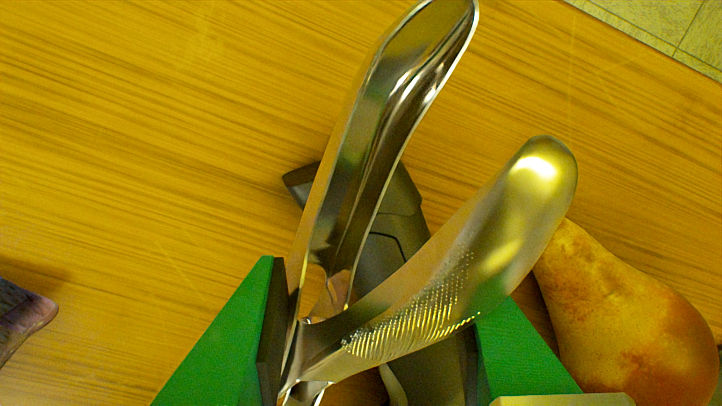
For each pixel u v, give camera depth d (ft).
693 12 4.126
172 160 1.065
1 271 1.061
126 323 1.135
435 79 0.537
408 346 0.466
